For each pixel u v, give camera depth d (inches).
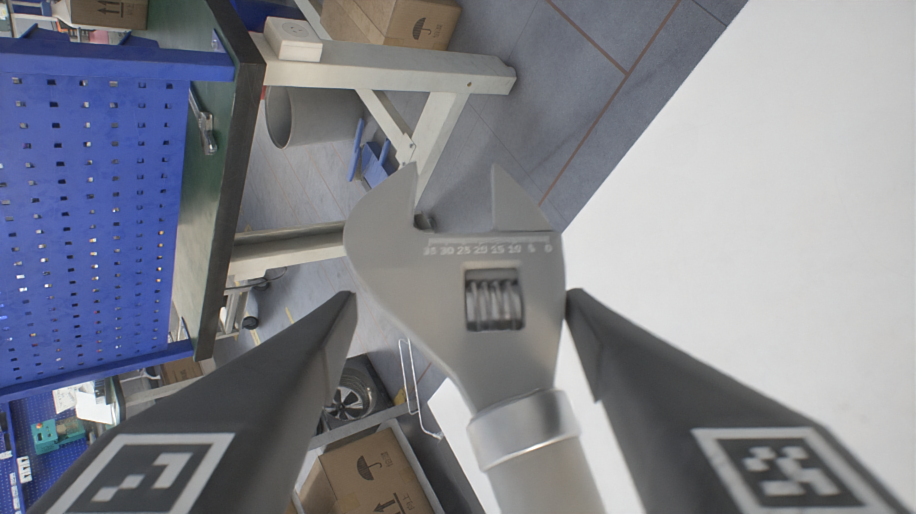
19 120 31.23
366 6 62.60
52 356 47.34
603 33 49.62
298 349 4.28
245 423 3.27
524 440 4.58
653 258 17.80
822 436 3.08
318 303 107.69
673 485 2.95
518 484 4.54
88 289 43.61
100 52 30.51
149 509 2.62
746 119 14.96
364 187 86.91
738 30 14.78
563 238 20.61
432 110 57.91
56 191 35.75
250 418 3.33
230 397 3.56
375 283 5.52
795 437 3.04
